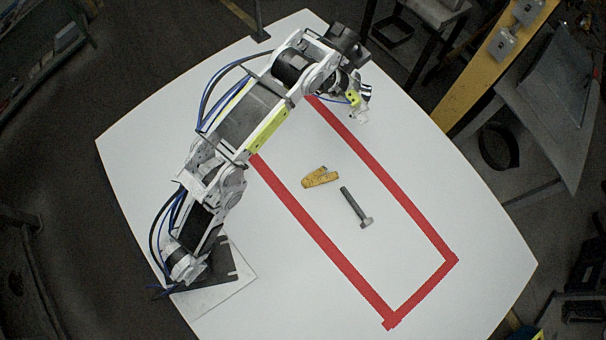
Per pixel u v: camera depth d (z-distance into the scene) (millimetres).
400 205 783
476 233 751
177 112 880
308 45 499
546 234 1538
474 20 2305
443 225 762
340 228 761
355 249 741
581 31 1250
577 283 1240
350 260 731
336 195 792
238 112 408
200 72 937
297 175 811
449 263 722
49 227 1514
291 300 693
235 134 402
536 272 1441
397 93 915
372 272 719
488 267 712
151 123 867
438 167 825
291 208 778
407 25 1650
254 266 723
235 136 402
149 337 1321
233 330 660
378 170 819
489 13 1613
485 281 697
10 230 1470
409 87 1629
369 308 685
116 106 1858
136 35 2132
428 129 870
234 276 693
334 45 419
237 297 693
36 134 1786
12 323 1038
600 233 1488
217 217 495
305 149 838
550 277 1416
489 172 1495
